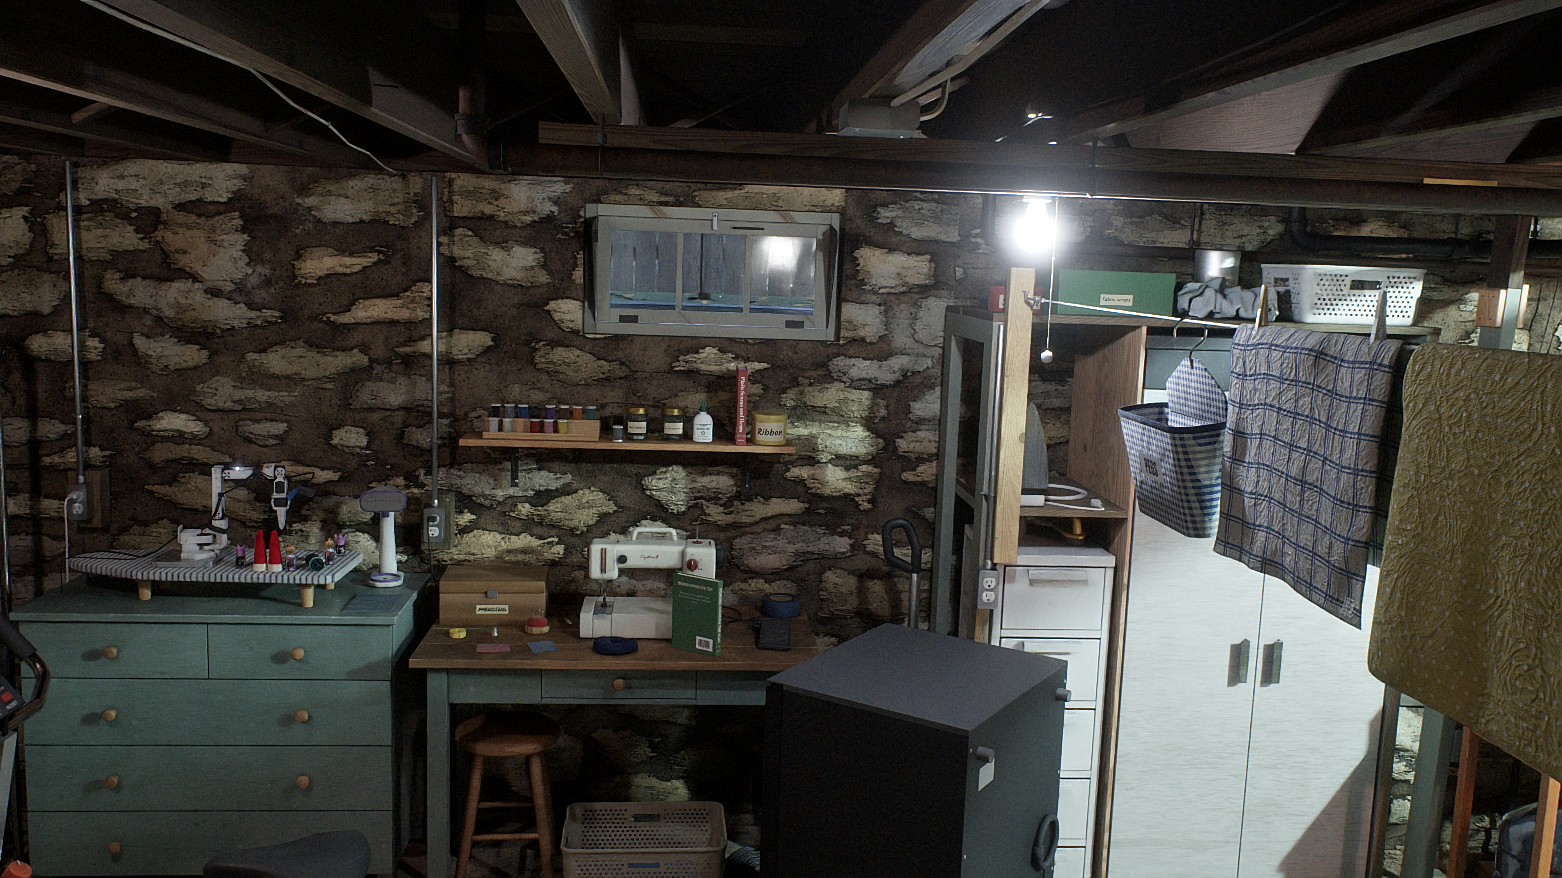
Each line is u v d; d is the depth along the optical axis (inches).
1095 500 134.21
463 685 132.16
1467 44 70.66
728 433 153.50
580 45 54.75
